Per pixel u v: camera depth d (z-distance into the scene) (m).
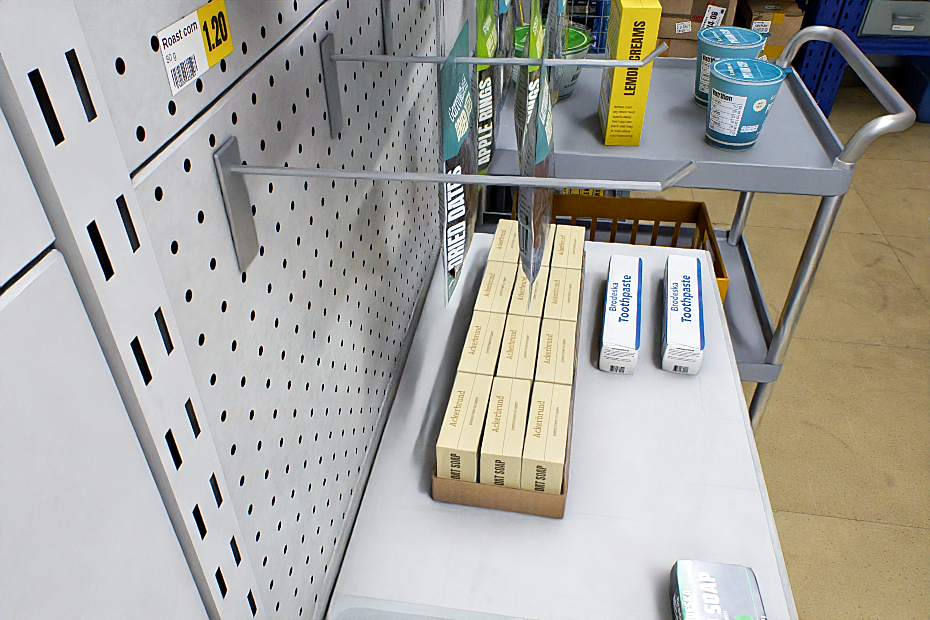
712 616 0.529
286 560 0.474
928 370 1.889
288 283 0.431
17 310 0.214
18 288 0.215
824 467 1.628
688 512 0.641
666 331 0.784
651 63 0.964
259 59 0.374
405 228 0.759
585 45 1.129
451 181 0.324
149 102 0.272
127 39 0.255
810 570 1.423
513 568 0.595
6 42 0.197
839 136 3.047
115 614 0.280
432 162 0.887
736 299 1.310
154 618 0.310
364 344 0.628
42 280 0.223
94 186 0.238
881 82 0.994
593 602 0.572
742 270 1.385
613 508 0.644
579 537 0.619
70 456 0.244
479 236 1.008
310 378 0.488
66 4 0.218
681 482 0.667
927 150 2.938
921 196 2.633
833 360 1.917
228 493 0.363
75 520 0.250
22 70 0.203
